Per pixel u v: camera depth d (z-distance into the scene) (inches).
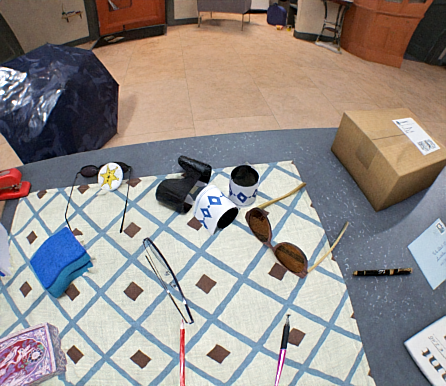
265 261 16.44
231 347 12.96
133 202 19.08
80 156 22.19
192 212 18.55
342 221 18.41
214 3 123.38
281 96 86.40
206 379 11.62
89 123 61.92
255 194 18.43
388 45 116.12
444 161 17.73
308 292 15.06
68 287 14.51
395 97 97.21
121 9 130.19
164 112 78.71
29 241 16.29
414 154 17.21
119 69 100.86
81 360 11.42
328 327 13.49
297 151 22.98
